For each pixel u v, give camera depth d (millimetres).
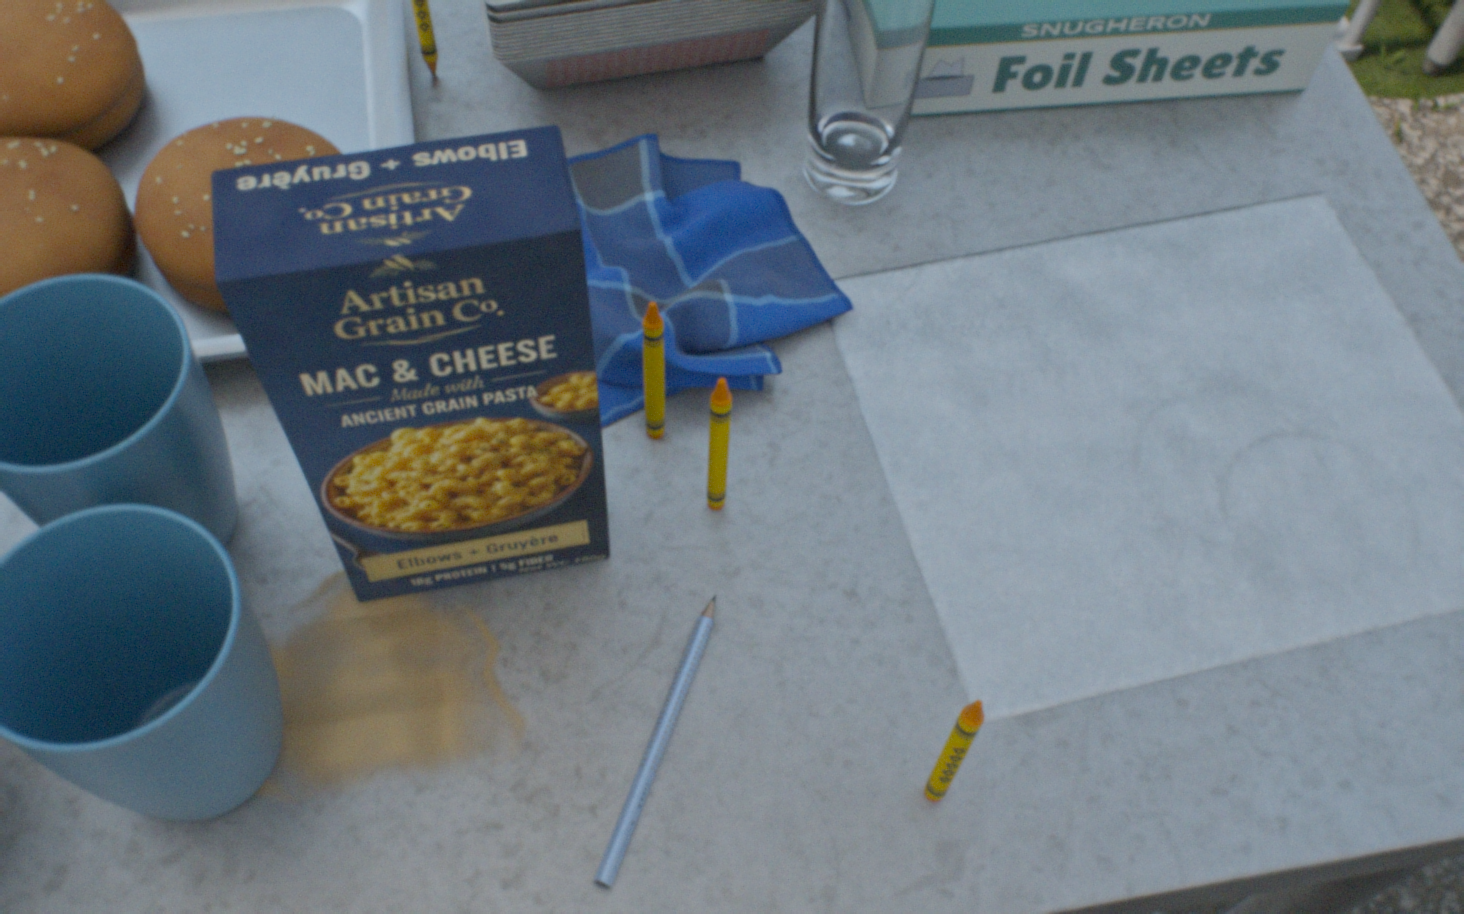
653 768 528
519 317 429
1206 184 707
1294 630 575
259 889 503
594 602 569
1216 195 703
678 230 670
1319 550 595
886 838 522
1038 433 622
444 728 538
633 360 610
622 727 541
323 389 437
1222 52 713
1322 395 639
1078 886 515
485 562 557
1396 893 1417
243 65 723
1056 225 688
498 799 524
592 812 523
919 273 668
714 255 665
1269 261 681
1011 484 607
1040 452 616
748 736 541
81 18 669
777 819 524
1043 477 610
